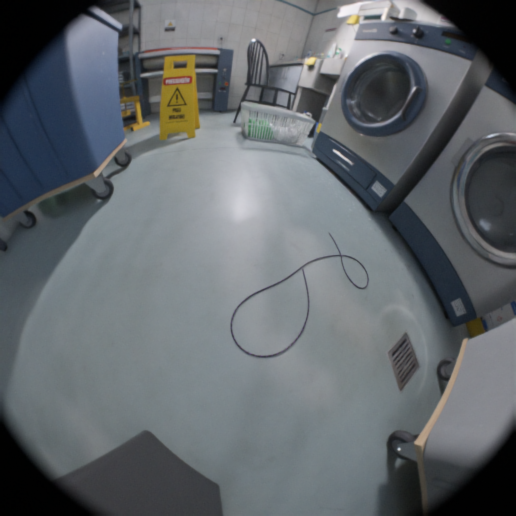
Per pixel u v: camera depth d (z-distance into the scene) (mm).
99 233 370
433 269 507
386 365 319
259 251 449
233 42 1007
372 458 162
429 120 276
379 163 584
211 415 216
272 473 154
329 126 779
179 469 115
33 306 179
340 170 836
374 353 336
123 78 796
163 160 664
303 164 893
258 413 234
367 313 402
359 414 242
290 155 946
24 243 240
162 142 816
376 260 537
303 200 641
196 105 861
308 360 311
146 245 388
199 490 88
